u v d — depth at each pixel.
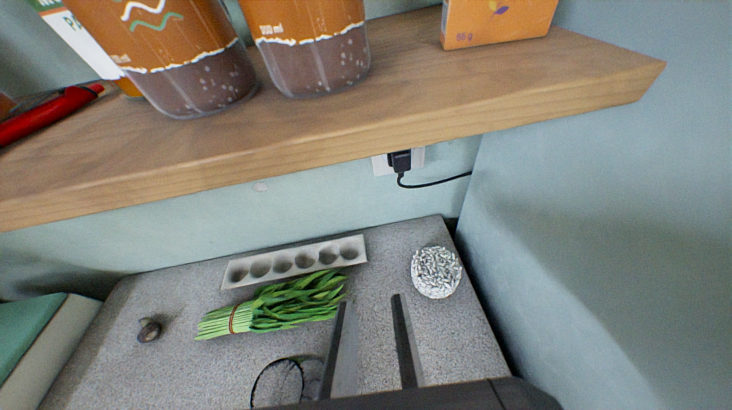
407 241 0.481
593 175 0.168
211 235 0.467
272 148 0.100
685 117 0.115
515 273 0.297
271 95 0.137
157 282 0.508
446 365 0.336
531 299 0.274
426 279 0.372
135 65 0.106
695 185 0.116
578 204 0.185
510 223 0.286
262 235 0.491
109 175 0.103
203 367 0.383
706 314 0.122
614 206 0.157
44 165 0.120
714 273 0.115
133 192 0.108
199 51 0.108
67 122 0.161
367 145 0.106
